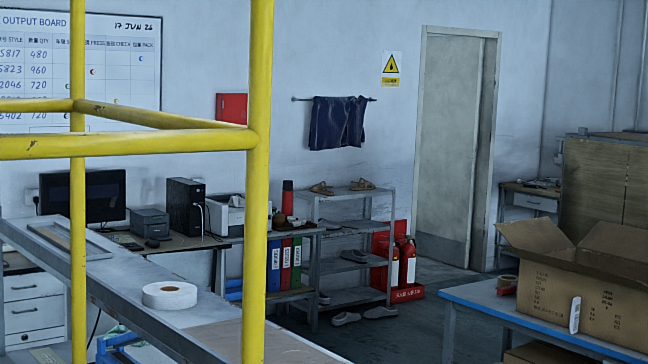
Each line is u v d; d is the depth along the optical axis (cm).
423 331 540.6
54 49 443.2
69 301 464.9
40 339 393.1
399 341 519.2
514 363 367.9
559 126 708.3
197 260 393.4
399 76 607.0
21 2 429.8
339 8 563.0
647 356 309.1
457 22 637.3
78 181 138.7
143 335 157.5
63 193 428.9
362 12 576.2
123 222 485.5
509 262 722.1
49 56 442.0
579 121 691.4
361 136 577.9
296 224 510.0
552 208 653.8
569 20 693.1
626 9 648.7
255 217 92.7
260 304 94.5
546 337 345.7
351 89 580.2
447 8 628.2
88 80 457.8
